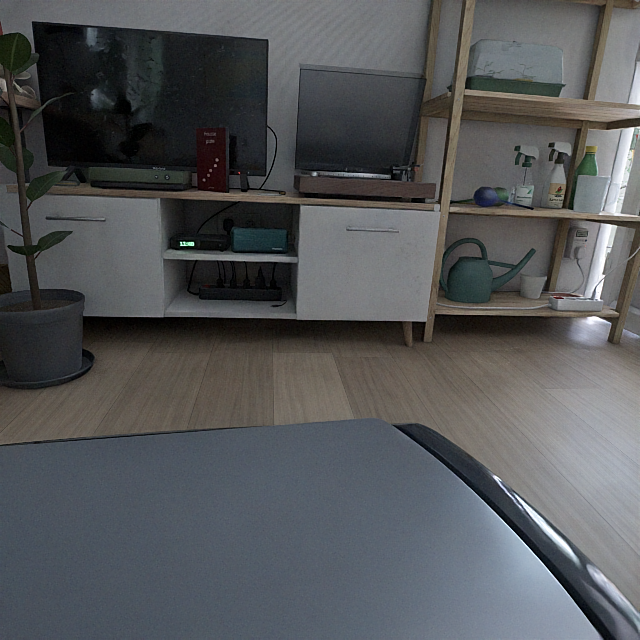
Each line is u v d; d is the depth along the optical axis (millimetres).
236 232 1405
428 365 1413
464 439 1018
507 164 1797
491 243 1891
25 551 118
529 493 850
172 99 1472
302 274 1409
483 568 121
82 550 120
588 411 1174
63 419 1011
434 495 149
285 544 125
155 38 1414
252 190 1670
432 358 1470
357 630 103
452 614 108
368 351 1500
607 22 1634
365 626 104
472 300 1683
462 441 1010
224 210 1738
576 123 1737
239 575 115
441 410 1141
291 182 1733
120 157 1509
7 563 114
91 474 152
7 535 124
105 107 1459
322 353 1463
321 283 1424
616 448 1011
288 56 1599
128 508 137
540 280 1781
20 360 1130
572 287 1993
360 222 1378
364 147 1721
